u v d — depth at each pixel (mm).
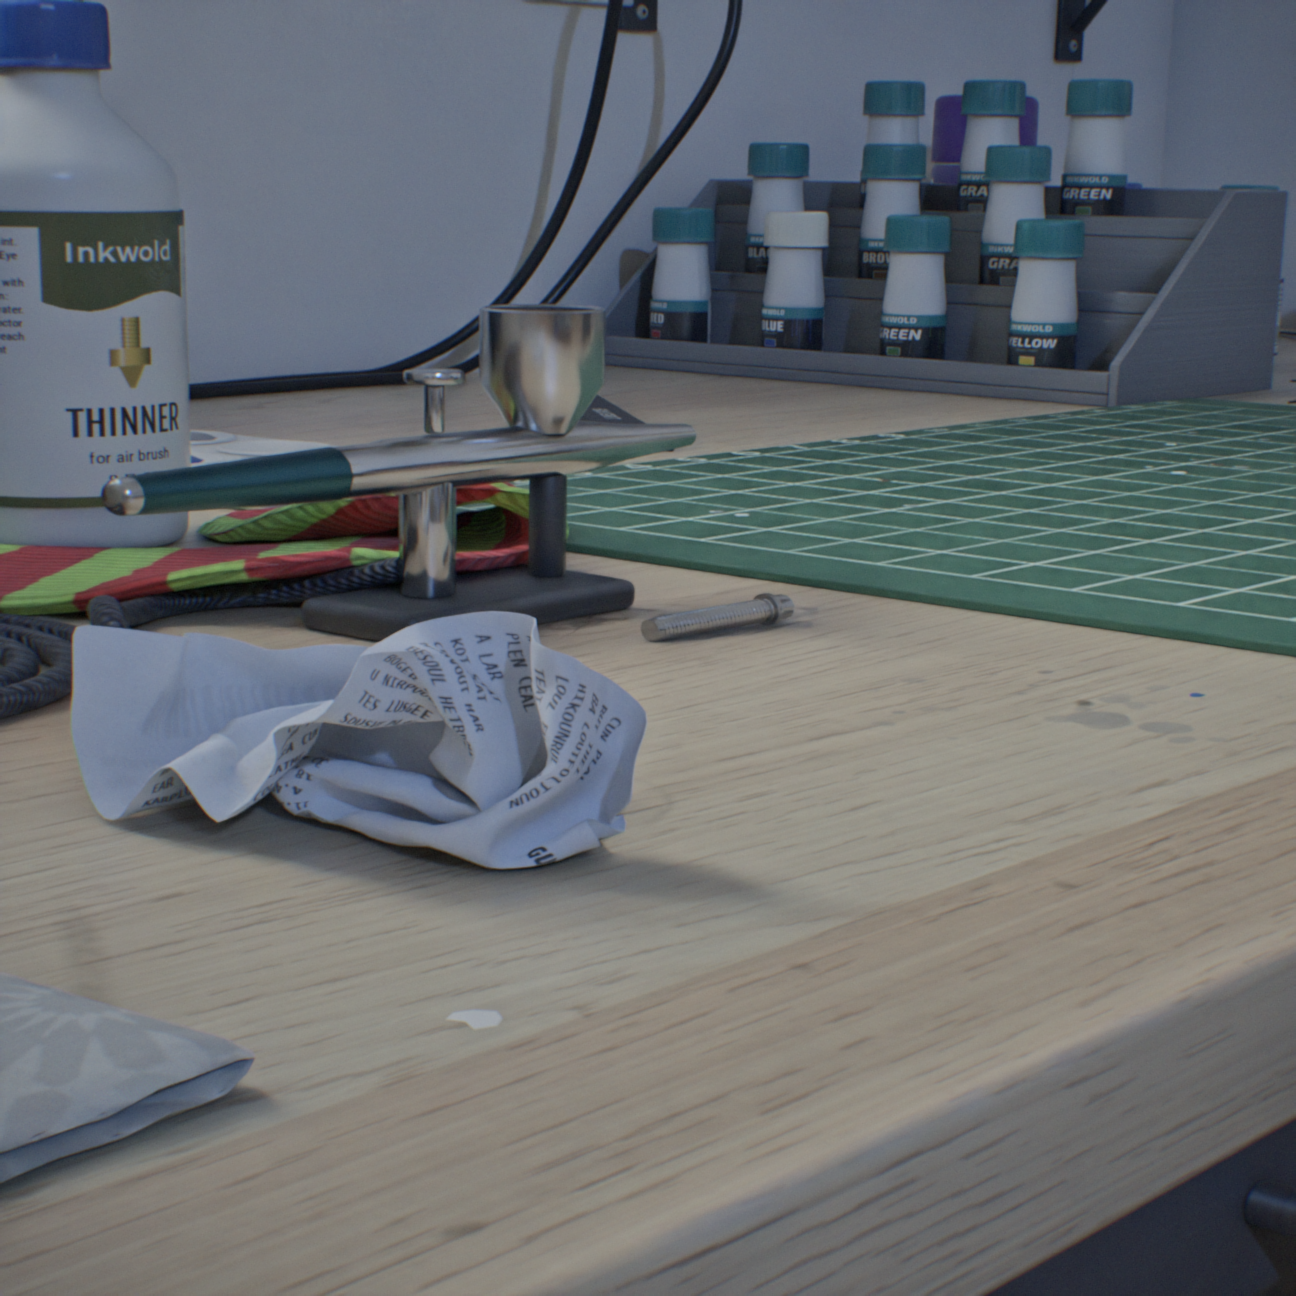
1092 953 305
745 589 558
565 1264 217
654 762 397
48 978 290
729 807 371
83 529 583
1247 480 744
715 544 605
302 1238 221
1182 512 673
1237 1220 417
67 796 371
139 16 959
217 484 454
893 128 1135
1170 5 1500
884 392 1035
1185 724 430
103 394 577
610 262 1181
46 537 582
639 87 1173
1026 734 421
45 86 572
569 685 328
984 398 1016
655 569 583
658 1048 270
